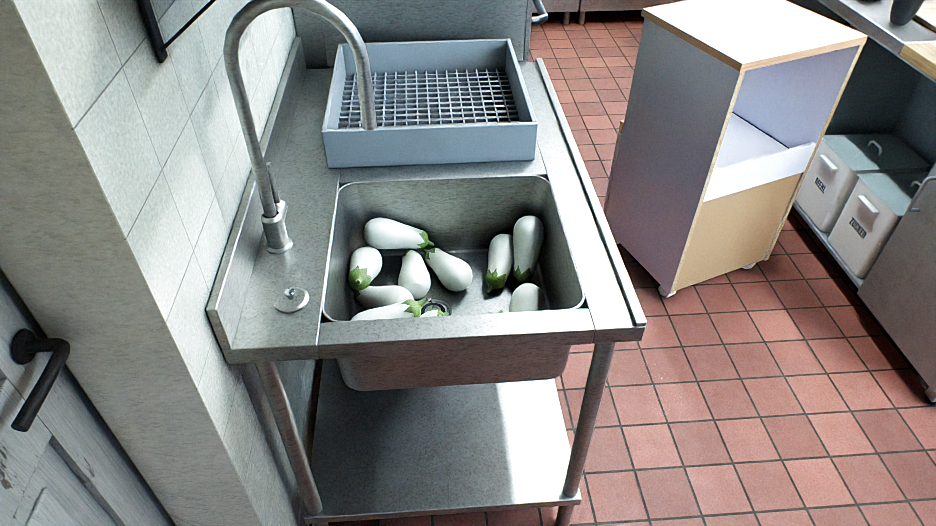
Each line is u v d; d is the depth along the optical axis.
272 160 1.393
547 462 1.613
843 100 2.365
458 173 1.447
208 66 1.059
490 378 1.252
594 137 3.221
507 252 1.472
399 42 1.769
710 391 2.022
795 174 2.130
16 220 0.711
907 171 2.267
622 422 1.934
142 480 1.123
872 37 2.076
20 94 0.611
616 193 2.416
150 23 0.816
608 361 1.184
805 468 1.816
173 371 0.909
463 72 1.840
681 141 1.989
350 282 1.354
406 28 1.813
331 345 1.061
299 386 1.650
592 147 3.147
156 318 0.833
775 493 1.759
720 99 1.787
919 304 1.931
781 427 1.920
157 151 0.840
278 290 1.156
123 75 0.753
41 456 0.840
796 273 2.445
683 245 2.122
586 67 3.850
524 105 1.529
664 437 1.894
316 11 0.938
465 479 1.578
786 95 2.114
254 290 1.156
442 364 1.207
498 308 1.423
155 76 0.845
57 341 0.804
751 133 2.228
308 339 1.066
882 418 1.944
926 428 1.917
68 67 0.636
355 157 1.446
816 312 2.287
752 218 2.193
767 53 1.725
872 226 2.160
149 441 1.023
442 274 1.428
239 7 1.260
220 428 1.033
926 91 2.302
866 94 2.354
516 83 1.640
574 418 1.945
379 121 1.630
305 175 1.441
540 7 1.939
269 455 1.324
